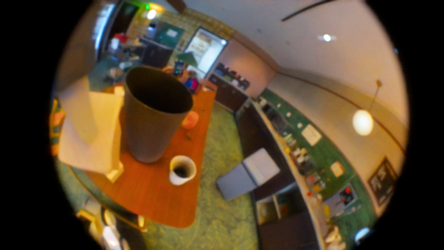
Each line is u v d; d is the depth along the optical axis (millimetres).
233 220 948
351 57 557
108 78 1139
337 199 463
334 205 447
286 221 692
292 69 2893
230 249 545
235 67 3610
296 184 1052
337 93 1252
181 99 332
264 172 980
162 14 2103
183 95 326
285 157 1255
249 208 1222
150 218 156
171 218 201
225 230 778
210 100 1179
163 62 2938
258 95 4223
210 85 1700
